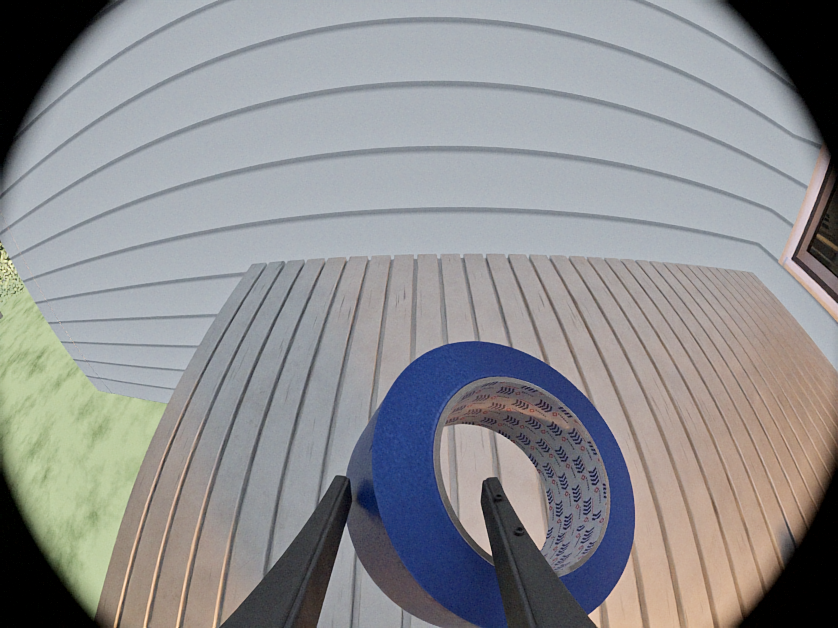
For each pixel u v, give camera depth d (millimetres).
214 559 261
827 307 420
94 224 692
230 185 686
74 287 854
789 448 276
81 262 781
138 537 256
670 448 349
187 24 387
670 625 166
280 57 495
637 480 325
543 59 502
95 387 1359
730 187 620
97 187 612
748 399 378
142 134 548
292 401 452
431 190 721
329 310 625
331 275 701
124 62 398
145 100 489
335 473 368
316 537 60
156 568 229
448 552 71
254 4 395
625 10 380
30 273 772
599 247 803
